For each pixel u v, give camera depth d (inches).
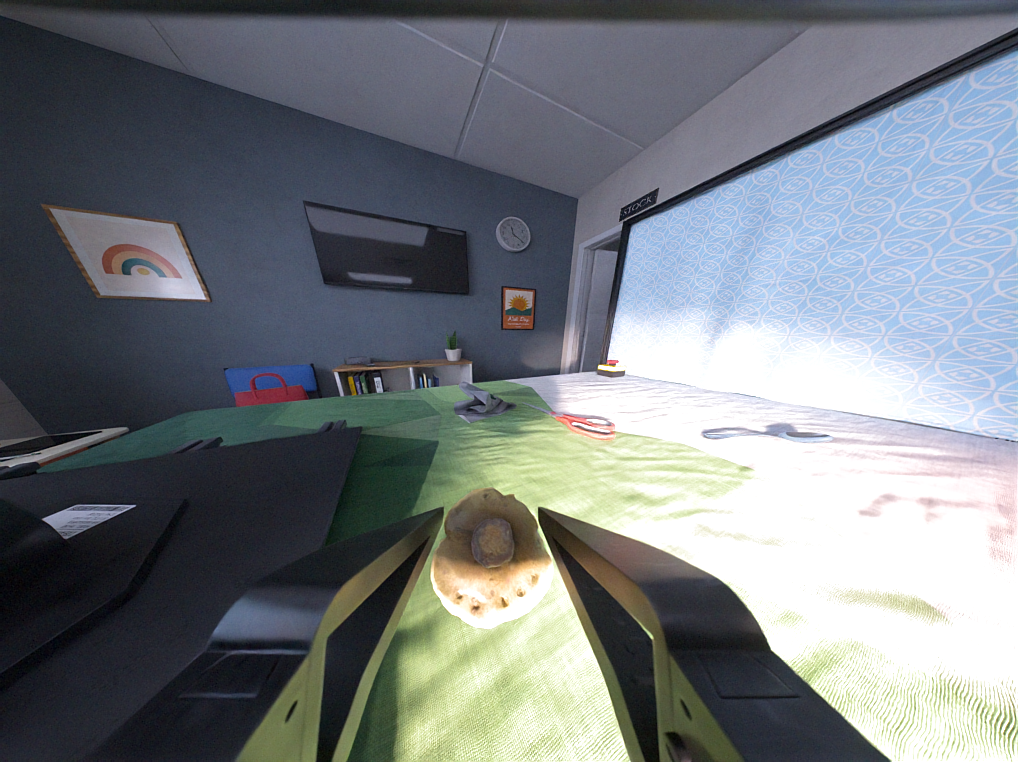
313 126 46.81
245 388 50.80
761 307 20.44
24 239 37.83
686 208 24.36
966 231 12.90
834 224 16.65
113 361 45.96
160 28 33.21
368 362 58.85
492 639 4.51
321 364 60.83
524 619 4.83
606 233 67.62
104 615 4.04
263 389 47.45
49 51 33.87
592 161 59.05
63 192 37.91
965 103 12.44
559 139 52.32
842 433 13.64
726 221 21.76
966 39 25.16
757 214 19.92
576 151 55.78
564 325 90.36
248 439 13.24
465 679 3.99
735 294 21.76
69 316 42.08
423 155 55.54
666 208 25.46
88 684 3.27
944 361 14.05
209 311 49.20
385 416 16.85
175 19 32.15
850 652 4.31
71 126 36.38
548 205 72.19
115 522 5.78
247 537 5.63
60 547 5.02
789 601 5.13
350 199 52.69
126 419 49.31
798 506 7.93
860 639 4.49
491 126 48.96
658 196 54.40
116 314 44.22
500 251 70.65
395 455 11.40
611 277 82.48
